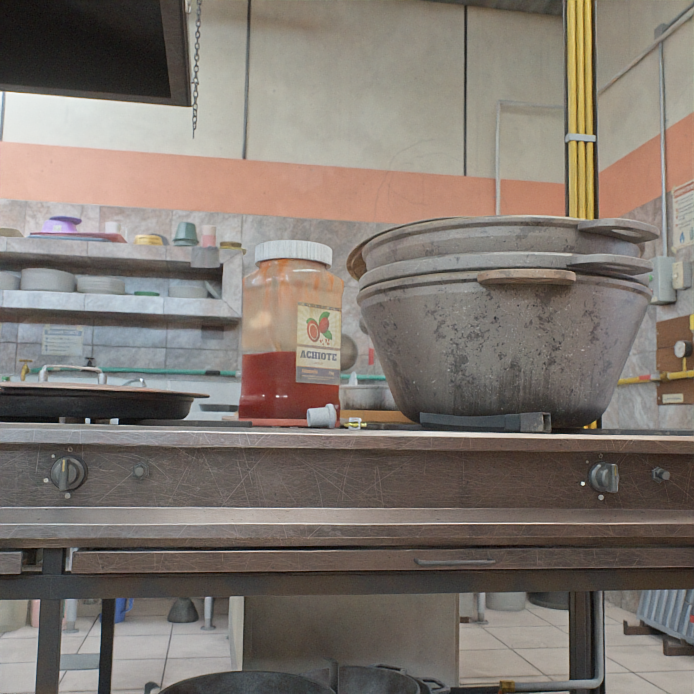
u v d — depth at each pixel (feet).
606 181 13.536
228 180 13.420
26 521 3.707
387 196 13.868
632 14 12.878
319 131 13.955
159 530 3.781
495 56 14.671
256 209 13.452
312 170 13.686
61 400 4.704
